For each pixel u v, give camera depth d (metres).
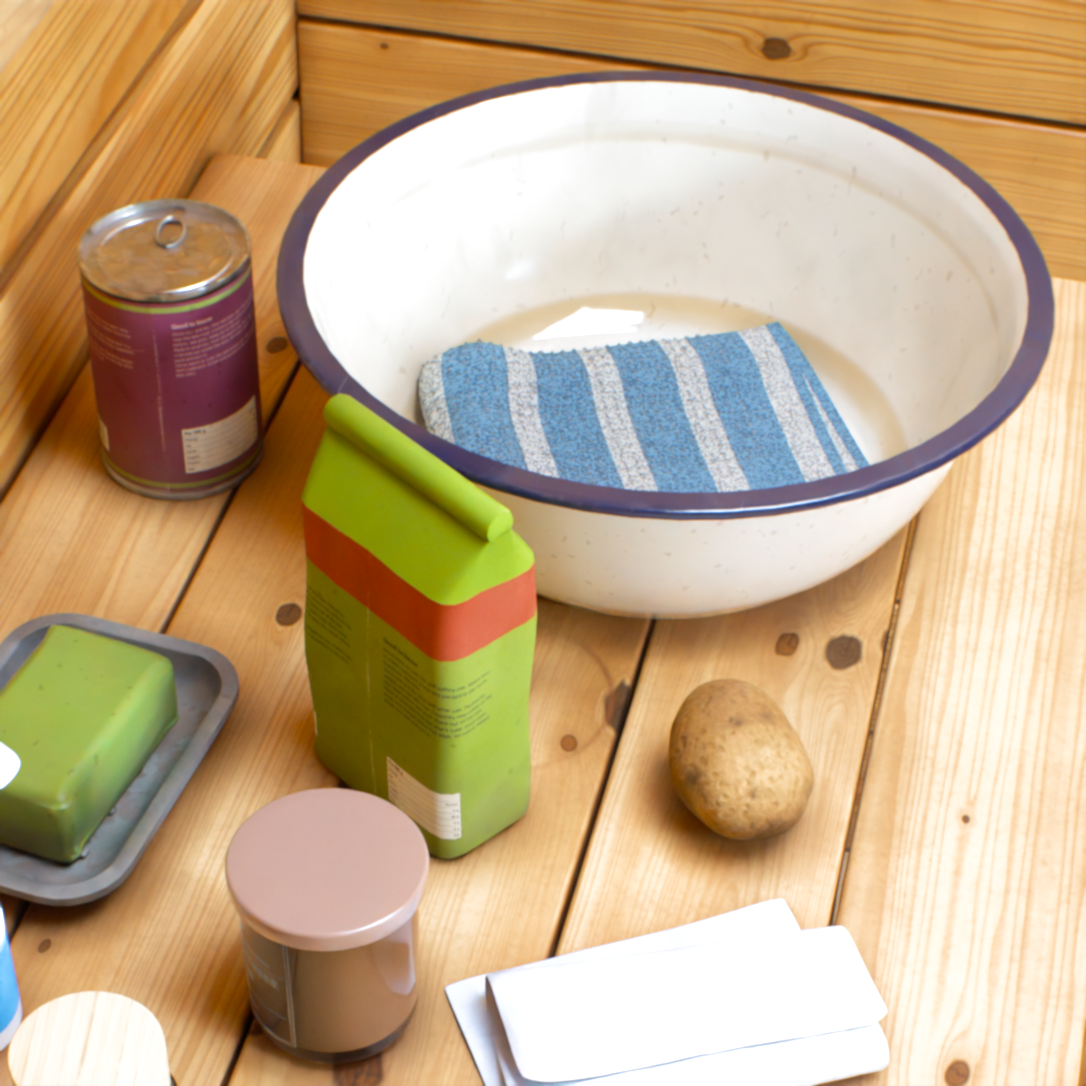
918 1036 0.897
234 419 1.077
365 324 1.101
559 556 0.983
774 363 1.130
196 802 0.970
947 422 1.083
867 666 1.030
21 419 1.105
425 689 0.886
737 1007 0.882
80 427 1.130
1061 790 0.984
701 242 1.172
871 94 1.352
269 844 0.845
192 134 1.258
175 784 0.949
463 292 1.153
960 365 1.086
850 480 0.939
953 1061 0.890
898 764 0.992
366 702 0.926
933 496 1.107
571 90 1.133
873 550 1.028
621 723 1.014
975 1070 0.887
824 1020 0.880
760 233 1.163
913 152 1.101
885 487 0.940
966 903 0.942
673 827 0.966
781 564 0.987
